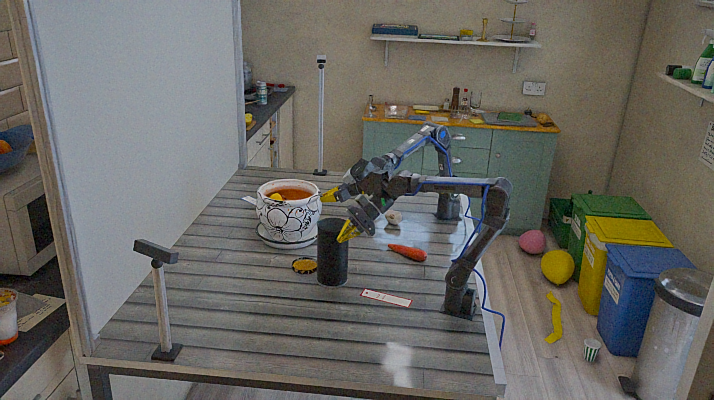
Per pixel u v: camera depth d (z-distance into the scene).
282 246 1.999
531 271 3.608
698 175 2.934
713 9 2.922
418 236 2.143
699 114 2.973
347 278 1.845
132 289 1.723
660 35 3.519
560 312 3.184
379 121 3.777
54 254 1.744
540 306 3.245
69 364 1.560
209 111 2.281
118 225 1.608
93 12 1.408
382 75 4.074
